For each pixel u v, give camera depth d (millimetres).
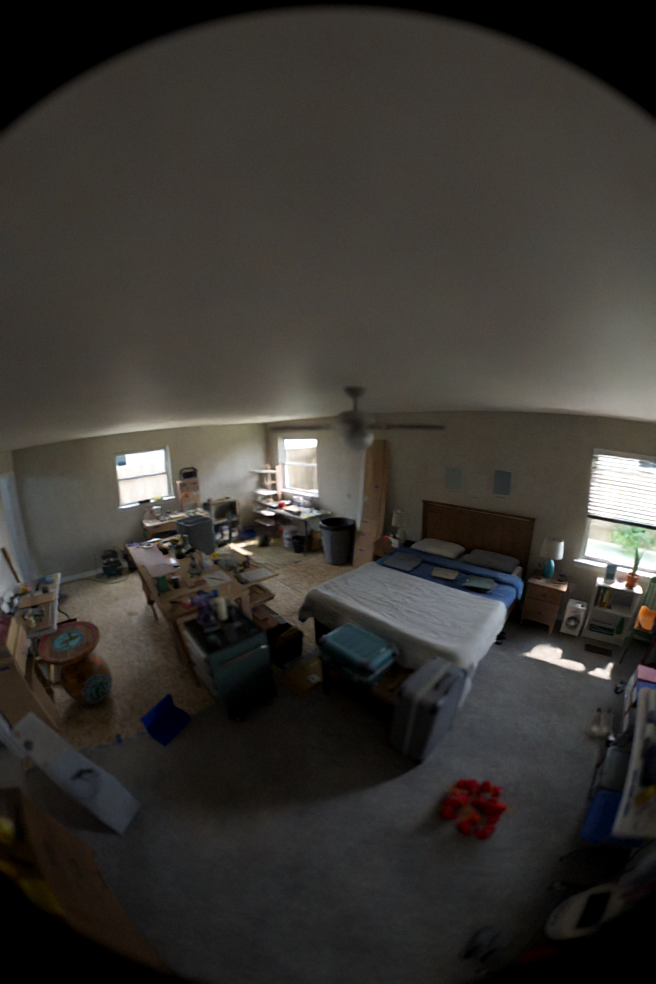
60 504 3957
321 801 1379
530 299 438
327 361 1118
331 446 5408
